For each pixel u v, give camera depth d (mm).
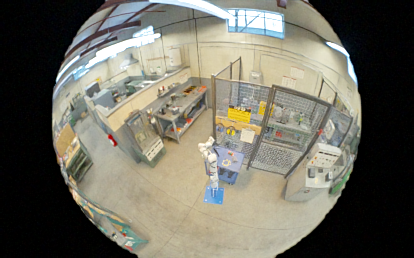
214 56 3407
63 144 1444
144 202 1938
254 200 1937
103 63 6121
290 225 1157
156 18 3176
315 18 1004
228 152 2100
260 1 1714
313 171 1270
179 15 2880
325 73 1923
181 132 3435
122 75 5594
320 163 1304
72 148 1855
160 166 2757
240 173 2514
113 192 1957
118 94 5689
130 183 2282
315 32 1404
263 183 2218
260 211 1702
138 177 2453
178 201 2044
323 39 1339
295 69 2475
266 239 1089
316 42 1596
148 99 2769
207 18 2689
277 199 1822
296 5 1153
